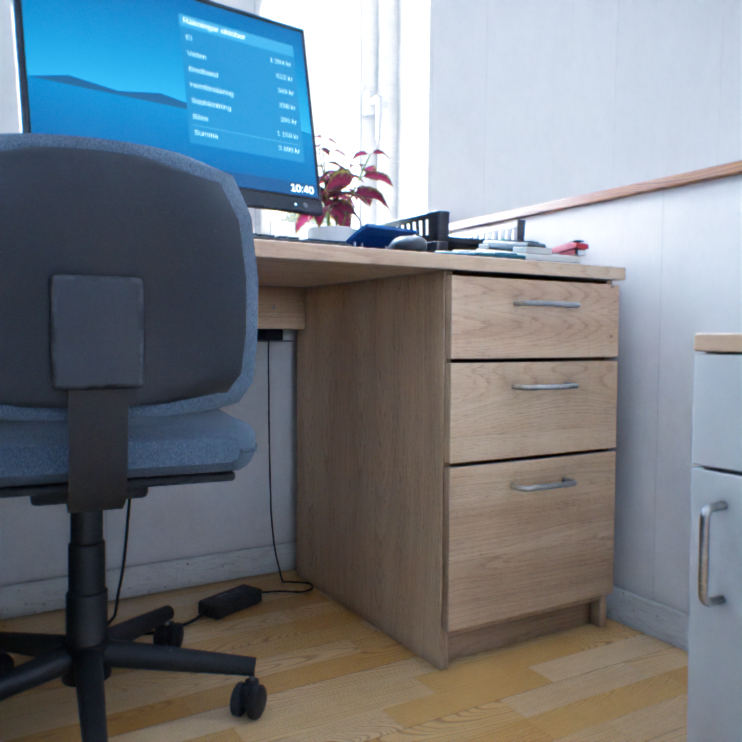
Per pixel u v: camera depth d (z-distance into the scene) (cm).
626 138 244.1
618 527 156.4
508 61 217.7
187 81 142.1
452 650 136.7
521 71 220.4
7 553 155.9
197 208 89.9
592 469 146.9
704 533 84.7
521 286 135.5
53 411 86.5
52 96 126.4
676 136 256.3
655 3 247.9
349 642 144.0
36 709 118.5
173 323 91.2
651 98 249.1
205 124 143.0
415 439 137.7
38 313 84.5
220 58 147.3
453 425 129.0
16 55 124.4
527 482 138.3
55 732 111.7
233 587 174.8
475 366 130.9
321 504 171.7
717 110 266.6
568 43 229.3
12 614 155.9
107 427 86.7
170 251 88.7
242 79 149.6
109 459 87.2
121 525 167.3
